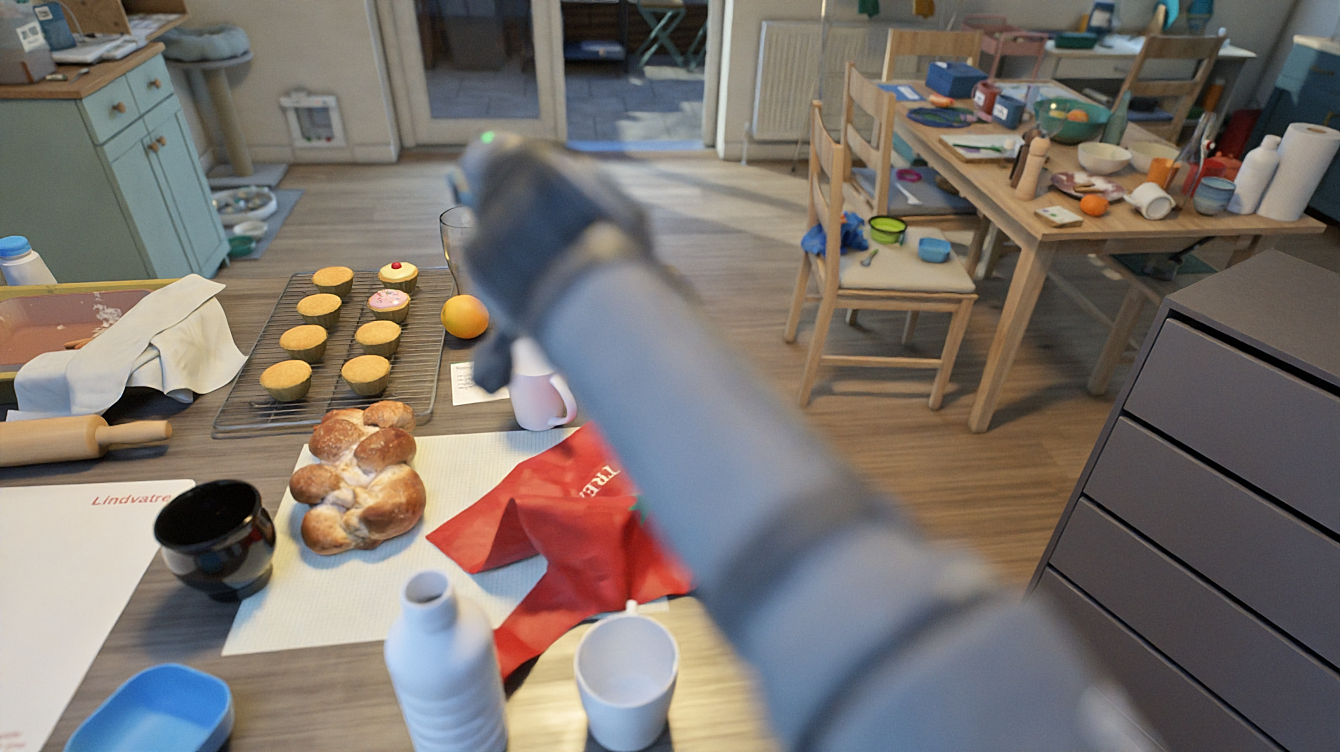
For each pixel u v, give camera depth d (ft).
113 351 3.175
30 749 2.050
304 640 2.359
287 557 2.615
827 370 8.862
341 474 2.704
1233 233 6.677
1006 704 0.460
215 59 11.045
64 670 2.238
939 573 0.530
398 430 2.869
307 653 2.324
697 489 0.632
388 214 11.702
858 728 0.472
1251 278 4.407
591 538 2.433
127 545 2.620
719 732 2.183
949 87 9.451
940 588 0.519
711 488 0.624
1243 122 14.291
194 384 3.267
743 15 12.866
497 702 1.964
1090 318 10.130
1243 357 3.935
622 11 19.538
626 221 0.929
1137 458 4.599
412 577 1.755
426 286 4.147
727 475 0.621
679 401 0.681
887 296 7.484
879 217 8.259
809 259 8.641
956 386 8.724
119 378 3.081
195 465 2.955
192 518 2.455
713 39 13.689
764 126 13.721
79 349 3.219
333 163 13.259
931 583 0.520
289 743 2.100
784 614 0.543
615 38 20.124
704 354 0.717
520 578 2.589
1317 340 3.872
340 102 12.710
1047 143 6.630
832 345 9.302
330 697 2.213
